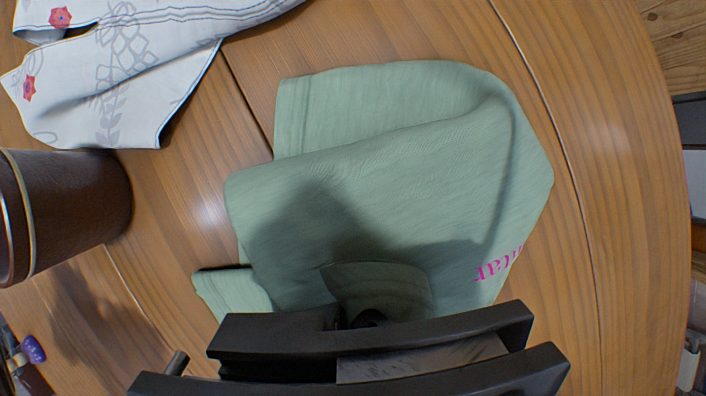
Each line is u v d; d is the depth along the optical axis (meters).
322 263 0.124
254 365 0.062
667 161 0.151
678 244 0.162
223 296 0.146
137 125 0.129
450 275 0.133
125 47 0.112
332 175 0.115
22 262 0.068
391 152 0.110
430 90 0.134
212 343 0.059
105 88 0.125
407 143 0.109
